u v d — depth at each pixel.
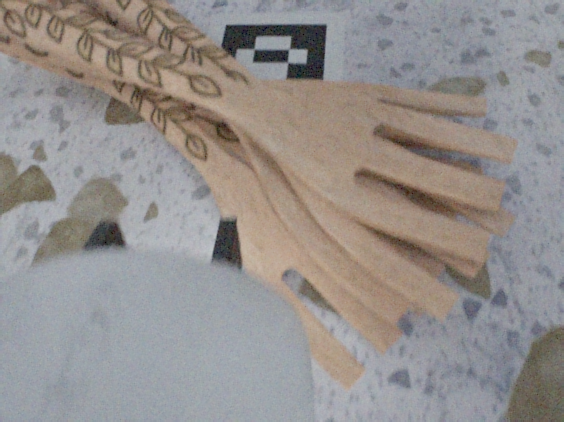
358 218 0.146
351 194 0.146
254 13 0.258
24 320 0.057
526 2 0.241
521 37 0.230
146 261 0.068
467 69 0.223
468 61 0.226
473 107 0.180
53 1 0.209
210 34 0.253
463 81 0.220
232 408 0.051
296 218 0.163
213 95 0.158
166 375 0.051
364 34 0.241
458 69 0.224
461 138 0.150
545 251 0.177
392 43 0.236
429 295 0.136
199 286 0.065
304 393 0.064
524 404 0.153
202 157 0.183
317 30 0.246
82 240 0.201
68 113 0.237
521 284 0.172
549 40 0.227
